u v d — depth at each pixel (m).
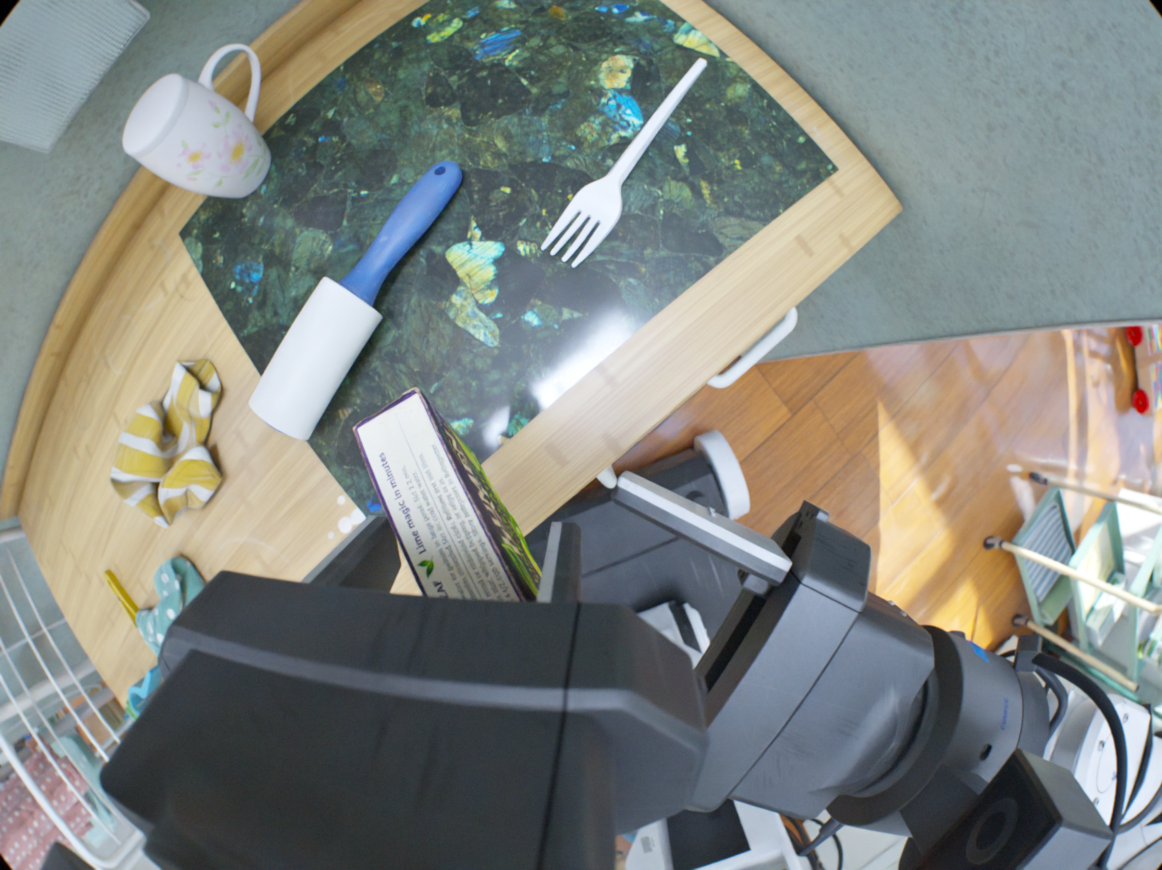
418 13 0.310
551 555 0.130
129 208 0.293
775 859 0.332
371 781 0.052
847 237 0.335
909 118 0.258
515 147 0.327
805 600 0.130
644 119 0.325
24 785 0.179
